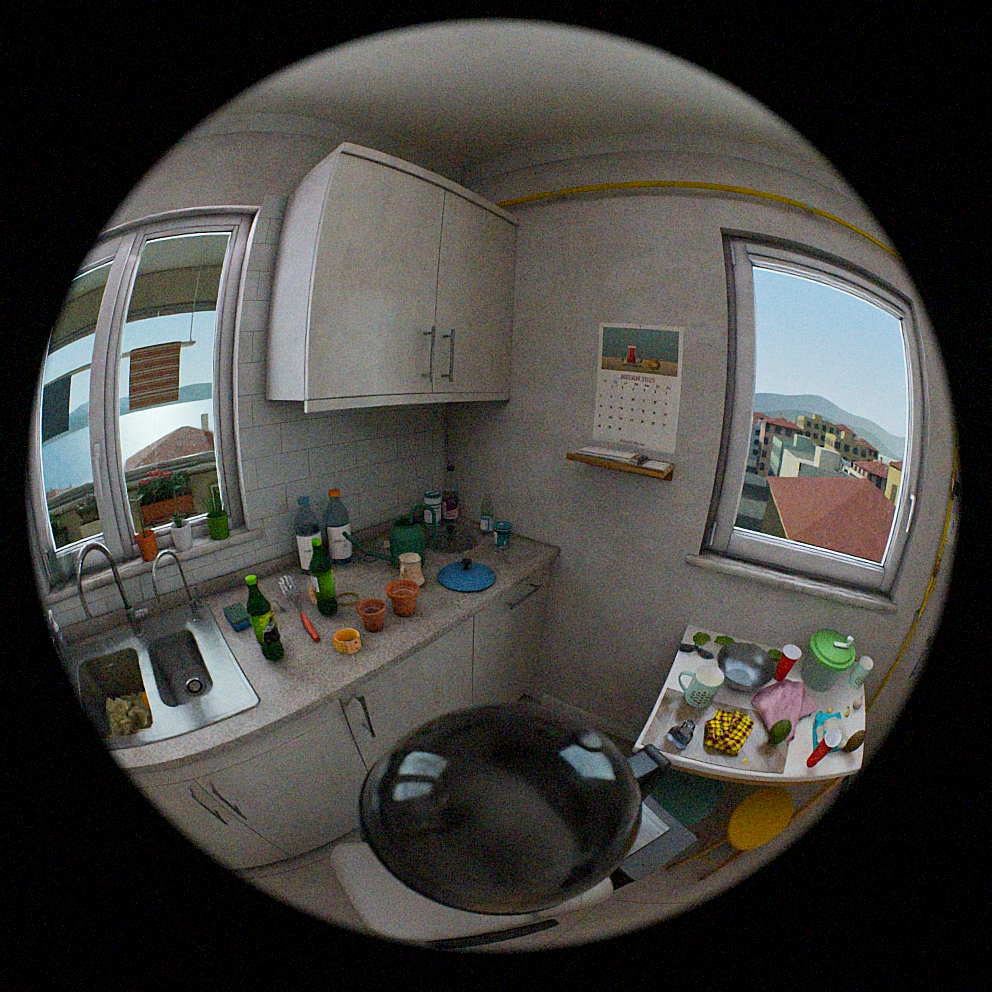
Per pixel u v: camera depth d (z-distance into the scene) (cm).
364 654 79.8
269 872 38.5
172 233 53.4
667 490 115.4
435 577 119.1
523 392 141.8
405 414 146.9
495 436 154.1
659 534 119.7
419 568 110.9
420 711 97.2
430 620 96.2
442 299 106.1
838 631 77.2
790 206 58.4
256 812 46.9
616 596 134.0
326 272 73.3
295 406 107.4
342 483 129.1
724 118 42.5
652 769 40.5
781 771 43.6
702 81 24.4
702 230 85.2
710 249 86.1
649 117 63.7
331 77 36.4
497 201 127.3
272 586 102.0
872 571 70.0
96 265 26.9
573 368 127.2
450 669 105.6
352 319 83.6
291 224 77.4
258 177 65.2
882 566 68.4
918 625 41.2
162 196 36.1
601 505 131.5
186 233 59.1
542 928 23.1
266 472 103.5
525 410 142.9
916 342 37.3
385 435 141.0
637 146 83.7
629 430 119.3
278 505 109.1
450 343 108.8
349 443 128.2
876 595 66.7
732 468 104.0
